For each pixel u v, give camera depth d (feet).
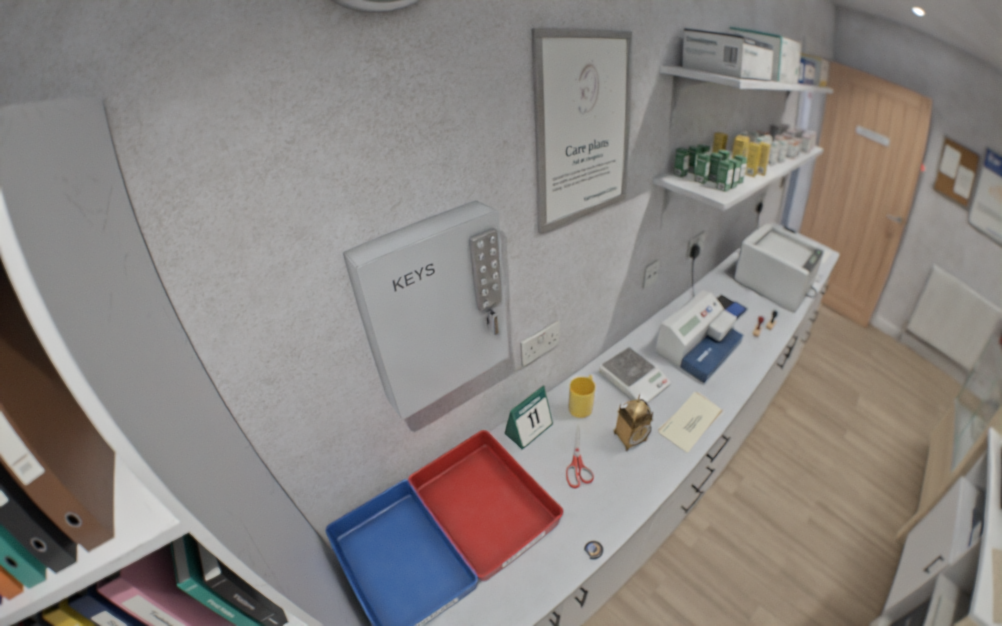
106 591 0.846
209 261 1.787
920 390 7.033
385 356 2.524
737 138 4.142
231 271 1.896
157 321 1.372
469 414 3.738
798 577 4.720
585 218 3.601
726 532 5.619
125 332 0.979
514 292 3.426
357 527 3.166
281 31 1.517
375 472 3.268
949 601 2.198
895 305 8.404
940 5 2.657
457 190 2.647
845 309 9.497
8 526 0.476
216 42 1.330
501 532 3.137
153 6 1.012
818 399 7.455
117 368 0.837
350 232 2.291
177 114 1.364
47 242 0.543
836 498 5.604
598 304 4.337
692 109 3.980
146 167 1.358
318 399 2.616
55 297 0.555
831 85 7.393
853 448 6.320
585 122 3.057
